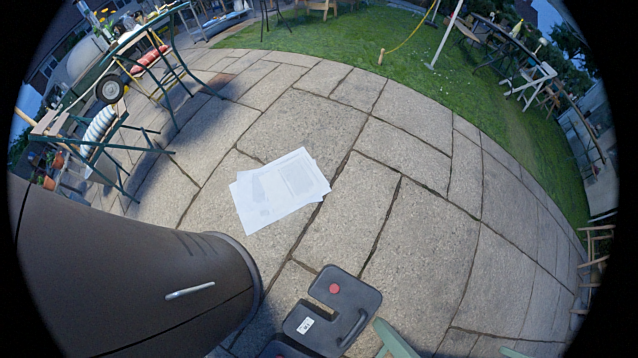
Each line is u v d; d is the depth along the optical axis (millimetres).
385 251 597
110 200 733
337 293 465
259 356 363
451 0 3273
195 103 1047
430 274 535
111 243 125
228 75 1173
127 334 67
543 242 435
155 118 1058
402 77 1065
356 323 380
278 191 717
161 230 295
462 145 794
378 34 1471
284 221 667
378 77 1057
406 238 611
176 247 285
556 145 784
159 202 716
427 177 718
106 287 78
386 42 1390
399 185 713
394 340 305
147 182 777
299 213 679
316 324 421
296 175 745
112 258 112
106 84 1176
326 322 423
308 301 533
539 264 386
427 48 1422
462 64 1332
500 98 1068
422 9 3618
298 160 778
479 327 362
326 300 457
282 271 584
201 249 373
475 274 493
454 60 1314
